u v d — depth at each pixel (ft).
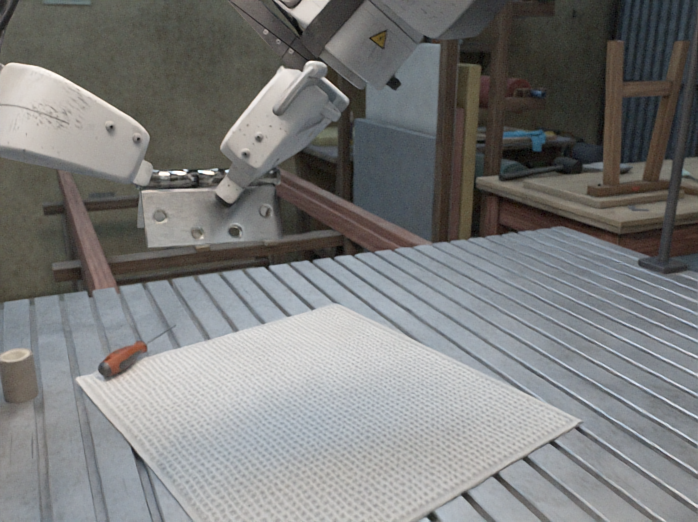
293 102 1.553
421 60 8.373
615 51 6.066
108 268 5.870
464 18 1.406
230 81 12.054
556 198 6.763
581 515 1.922
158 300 3.487
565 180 7.232
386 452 2.196
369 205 9.813
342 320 3.226
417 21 1.458
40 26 10.584
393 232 7.020
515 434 2.300
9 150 1.242
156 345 2.976
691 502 1.983
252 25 1.774
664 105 6.559
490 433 2.305
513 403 2.496
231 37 11.845
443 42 7.362
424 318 3.277
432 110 8.291
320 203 8.732
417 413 2.426
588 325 3.205
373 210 9.715
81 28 10.830
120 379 2.658
